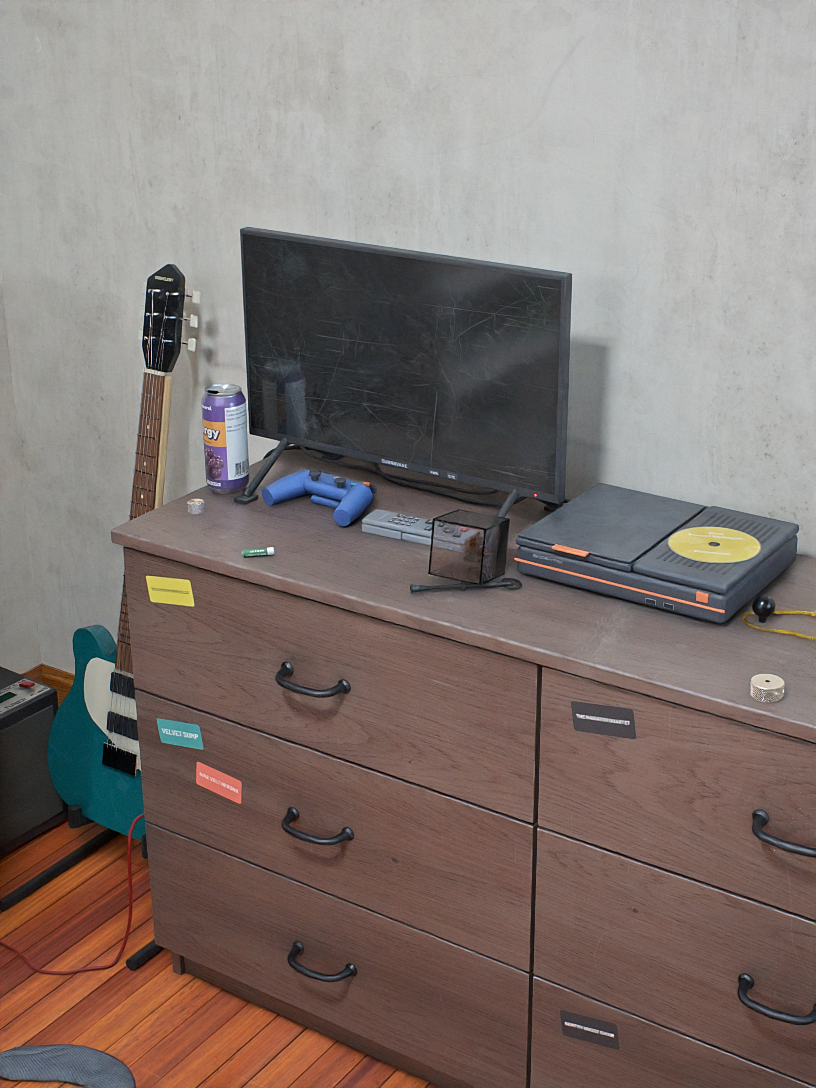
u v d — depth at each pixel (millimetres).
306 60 2483
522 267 2186
